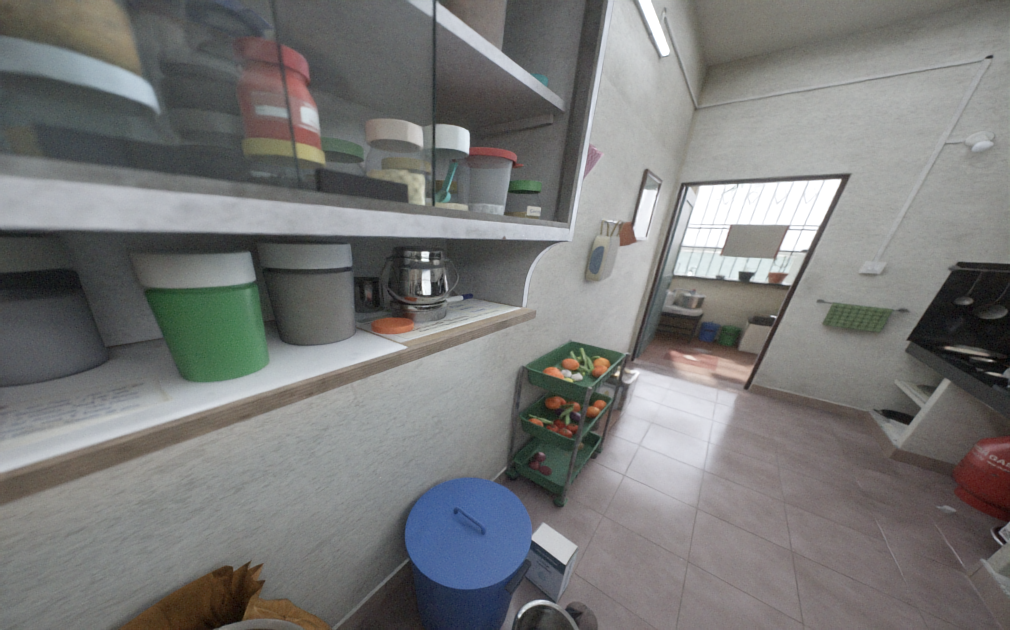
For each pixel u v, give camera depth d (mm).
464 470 1181
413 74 405
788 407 2302
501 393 1227
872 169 1858
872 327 1988
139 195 162
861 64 1782
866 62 1770
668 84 1658
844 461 1742
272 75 239
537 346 1359
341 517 763
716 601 1035
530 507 1365
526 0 504
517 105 492
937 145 1698
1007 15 1495
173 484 475
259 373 321
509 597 860
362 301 557
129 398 263
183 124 278
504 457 1445
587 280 1594
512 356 1206
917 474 1663
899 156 1788
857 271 2003
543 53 510
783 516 1371
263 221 206
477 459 1238
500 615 866
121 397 264
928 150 1726
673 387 2545
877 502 1468
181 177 172
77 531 408
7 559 369
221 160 195
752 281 3425
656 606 1014
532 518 1312
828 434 1991
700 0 1579
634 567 1132
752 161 2157
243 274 289
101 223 155
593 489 1477
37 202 140
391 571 1002
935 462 1676
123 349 367
